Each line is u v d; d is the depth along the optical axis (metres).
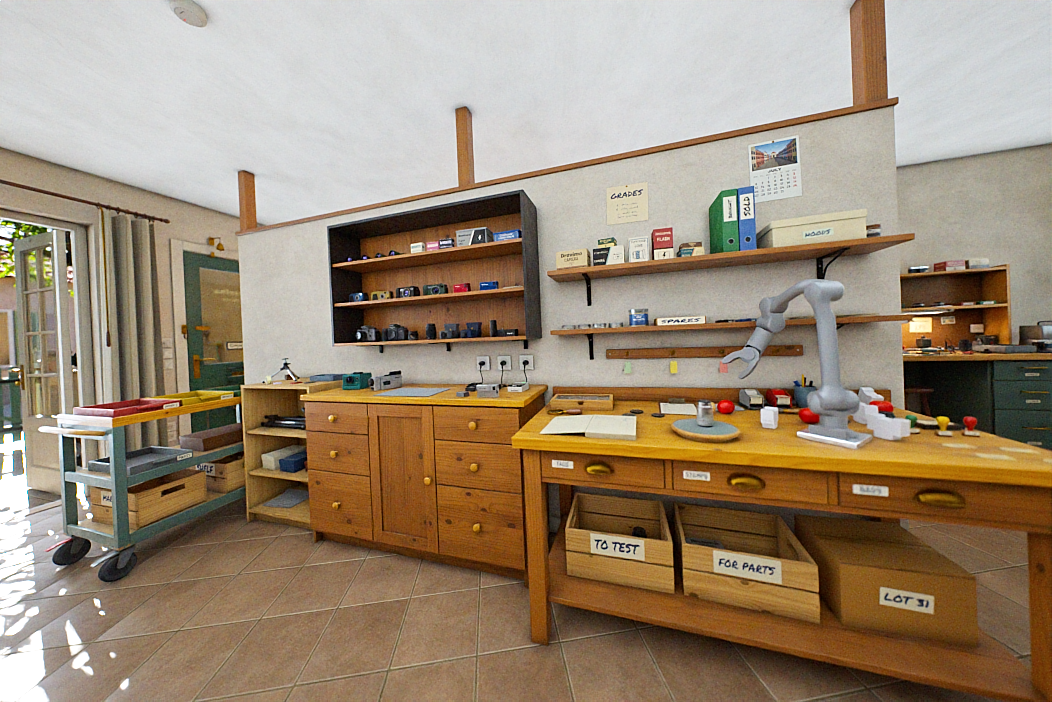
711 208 1.494
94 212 2.535
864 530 1.154
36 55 1.511
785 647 0.952
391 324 1.975
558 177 1.778
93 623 1.331
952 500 0.801
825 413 0.971
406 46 1.543
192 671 1.116
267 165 2.510
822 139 1.417
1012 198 2.739
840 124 1.397
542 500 1.157
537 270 1.783
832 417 0.972
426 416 1.544
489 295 1.752
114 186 2.640
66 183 2.412
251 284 2.540
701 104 2.028
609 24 1.475
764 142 1.481
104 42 1.461
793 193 1.451
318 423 1.756
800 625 1.017
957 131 2.438
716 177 1.544
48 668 1.148
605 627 1.218
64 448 1.715
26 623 1.345
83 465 2.517
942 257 2.880
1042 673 0.800
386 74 1.701
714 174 1.547
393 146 2.333
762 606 1.070
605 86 1.846
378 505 1.641
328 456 1.738
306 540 1.835
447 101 1.912
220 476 2.055
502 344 1.898
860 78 1.399
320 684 1.056
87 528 1.671
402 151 2.399
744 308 1.519
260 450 2.127
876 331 1.373
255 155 2.373
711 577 1.120
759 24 1.506
